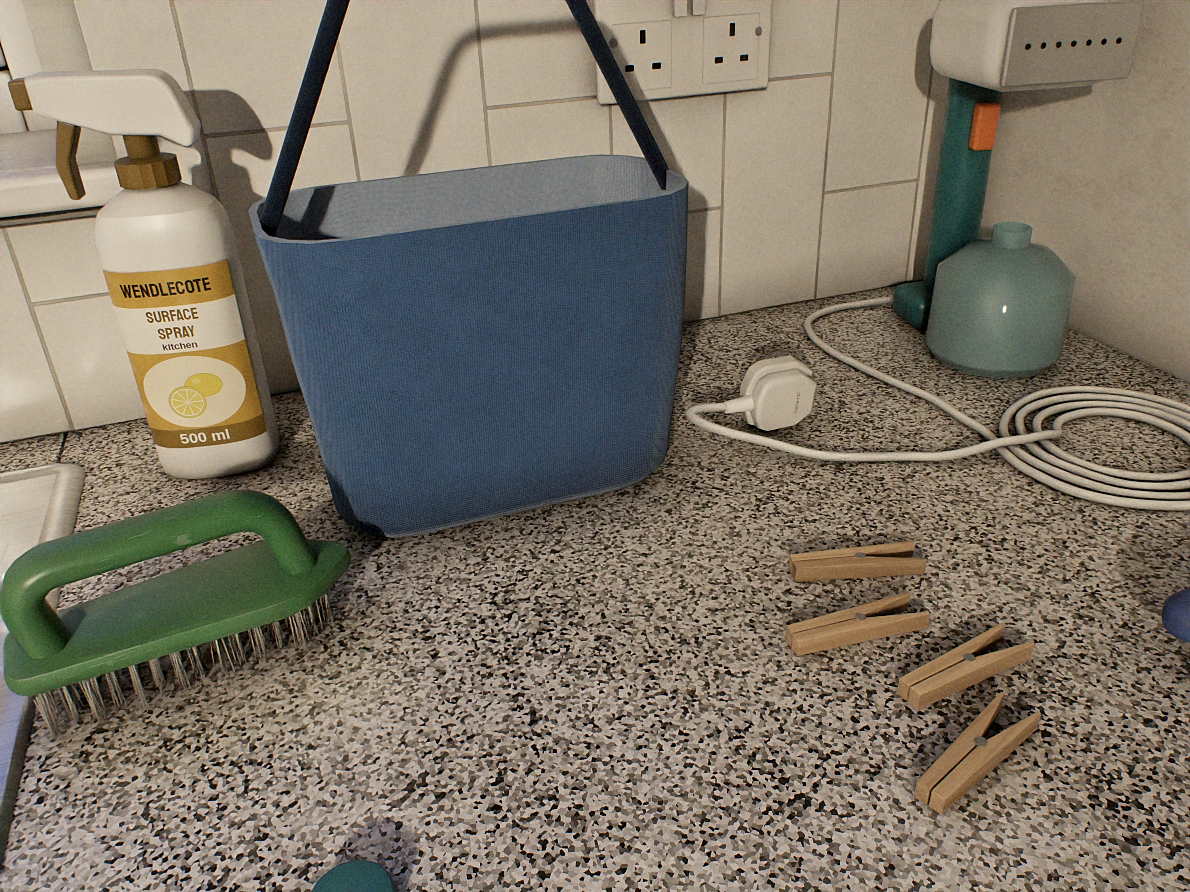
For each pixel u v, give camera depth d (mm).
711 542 556
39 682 426
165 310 580
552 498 586
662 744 422
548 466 572
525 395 541
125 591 476
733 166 802
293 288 475
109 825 395
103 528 440
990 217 882
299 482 634
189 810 400
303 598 472
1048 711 431
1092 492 577
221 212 584
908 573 522
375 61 670
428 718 441
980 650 459
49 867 378
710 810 390
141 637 444
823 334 821
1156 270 727
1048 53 632
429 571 542
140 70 544
